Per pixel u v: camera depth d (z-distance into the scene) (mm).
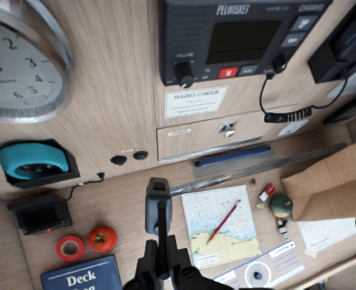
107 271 448
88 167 399
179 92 265
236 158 563
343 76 274
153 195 229
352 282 864
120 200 490
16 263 403
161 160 488
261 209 576
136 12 158
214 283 95
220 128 410
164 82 217
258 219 569
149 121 309
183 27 163
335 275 944
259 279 533
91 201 475
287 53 232
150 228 242
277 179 601
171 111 301
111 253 470
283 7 174
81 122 263
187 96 279
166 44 174
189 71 199
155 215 236
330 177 438
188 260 116
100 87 218
